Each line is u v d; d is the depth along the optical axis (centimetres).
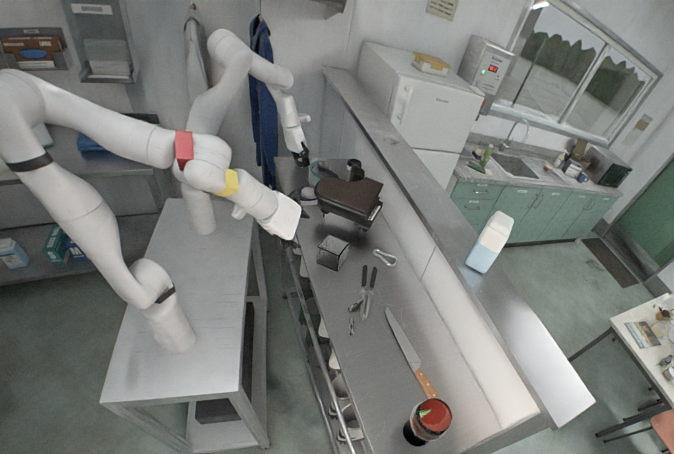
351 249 108.8
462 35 177.4
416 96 142.1
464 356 99.9
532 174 268.8
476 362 95.0
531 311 88.0
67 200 42.0
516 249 344.1
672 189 363.9
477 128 247.0
